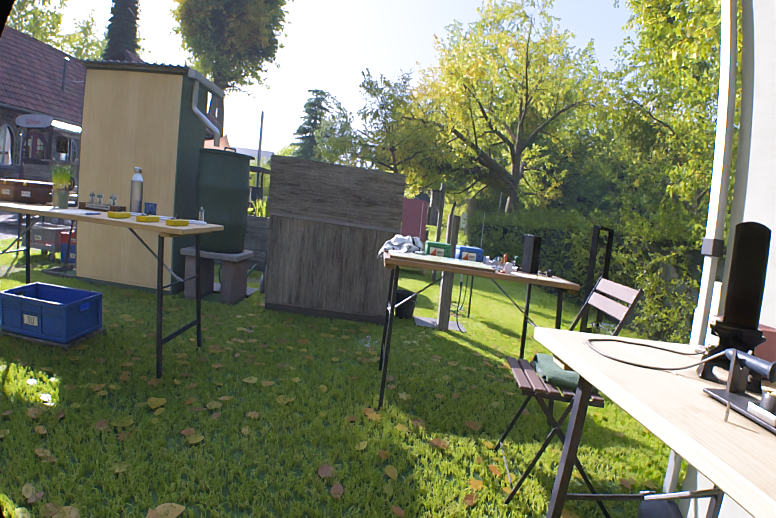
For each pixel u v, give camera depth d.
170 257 3.881
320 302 4.009
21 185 2.318
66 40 28.610
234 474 1.563
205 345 2.831
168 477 1.459
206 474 1.512
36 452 1.321
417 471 1.735
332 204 3.899
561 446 2.131
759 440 0.469
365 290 4.022
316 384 2.445
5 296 2.184
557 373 1.630
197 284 2.678
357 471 1.679
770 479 0.369
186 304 3.712
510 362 1.845
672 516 1.242
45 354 2.181
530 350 3.960
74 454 1.389
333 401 2.329
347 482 1.597
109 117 3.705
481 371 3.195
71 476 1.285
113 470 1.403
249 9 31.505
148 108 3.723
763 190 1.046
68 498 1.207
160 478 1.408
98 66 3.625
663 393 0.627
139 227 2.083
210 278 4.302
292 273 3.965
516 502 1.653
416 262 2.187
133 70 3.674
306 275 3.974
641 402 0.578
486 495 1.679
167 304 3.620
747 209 1.108
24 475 1.201
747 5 1.082
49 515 1.077
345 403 2.291
